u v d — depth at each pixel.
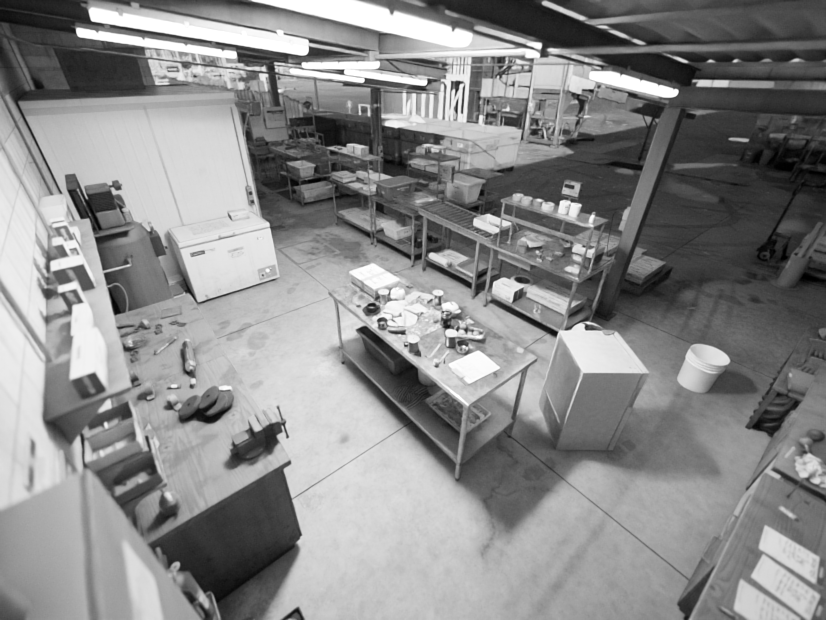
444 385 2.438
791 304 4.846
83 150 4.109
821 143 9.285
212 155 4.898
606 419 2.817
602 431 2.891
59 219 2.161
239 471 1.928
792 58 2.909
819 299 4.944
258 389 3.622
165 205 4.808
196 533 1.821
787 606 1.438
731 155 12.665
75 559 0.669
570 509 2.631
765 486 1.845
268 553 2.251
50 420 1.197
